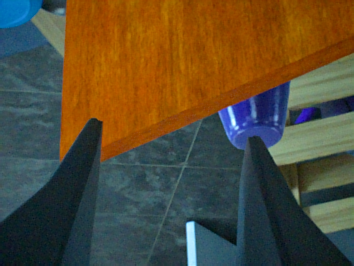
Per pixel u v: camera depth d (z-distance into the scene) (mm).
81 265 140
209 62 300
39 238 115
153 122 308
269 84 286
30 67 2056
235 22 299
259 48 286
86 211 138
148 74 320
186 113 302
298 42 275
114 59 338
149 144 2456
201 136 2425
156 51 322
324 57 272
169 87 309
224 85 291
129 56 332
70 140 337
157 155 2523
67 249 117
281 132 399
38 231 117
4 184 2668
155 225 3034
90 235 150
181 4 323
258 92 290
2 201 2790
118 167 2587
